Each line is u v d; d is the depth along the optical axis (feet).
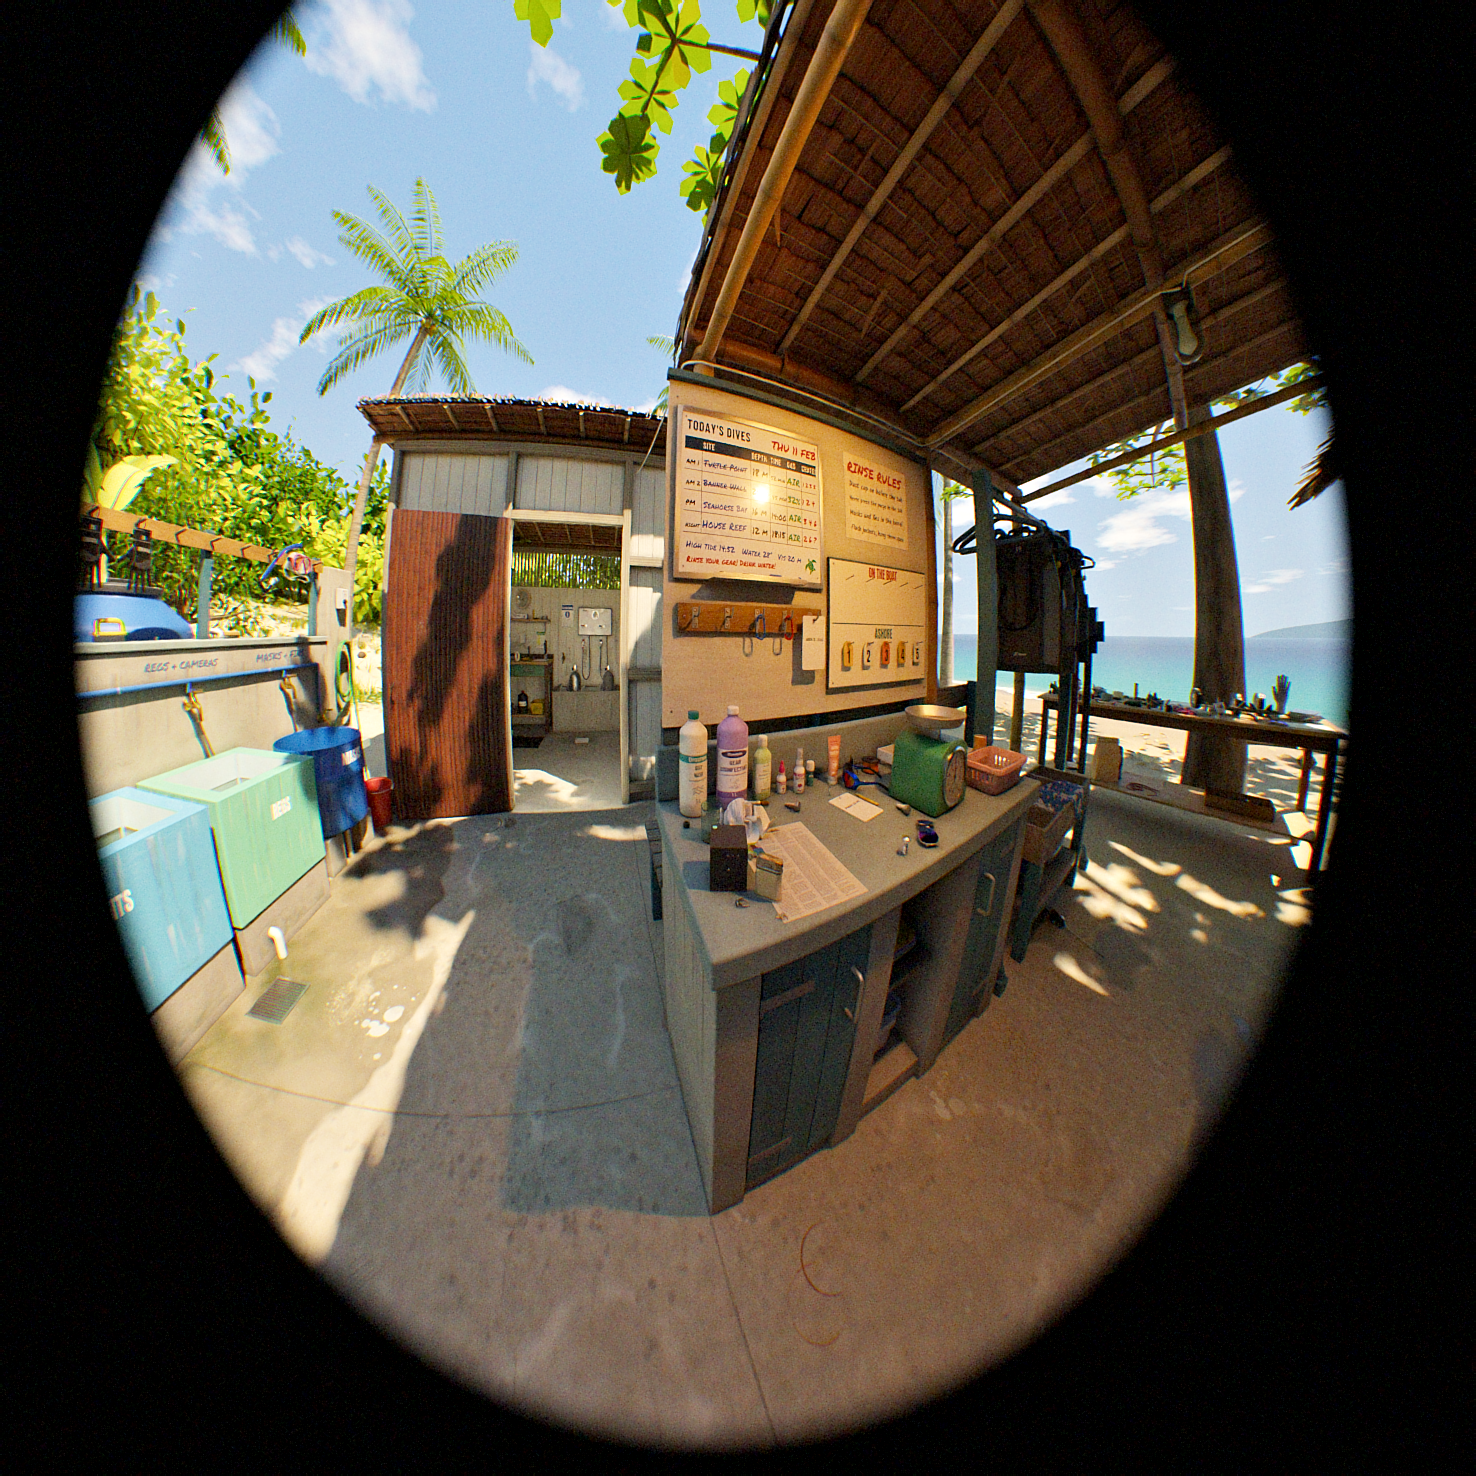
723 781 3.078
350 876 4.208
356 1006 2.358
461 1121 1.852
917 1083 2.396
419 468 7.321
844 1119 2.037
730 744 3.070
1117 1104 1.272
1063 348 2.675
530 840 6.899
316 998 2.146
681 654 3.325
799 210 2.438
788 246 2.782
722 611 3.409
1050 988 2.786
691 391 3.362
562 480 8.765
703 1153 1.805
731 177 2.202
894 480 4.394
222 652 2.820
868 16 1.069
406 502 7.213
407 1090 1.873
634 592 9.483
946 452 5.335
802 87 1.318
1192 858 3.298
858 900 1.855
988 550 3.823
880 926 2.045
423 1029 2.528
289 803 3.045
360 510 19.409
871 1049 2.095
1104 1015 2.100
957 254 2.481
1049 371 2.920
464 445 7.584
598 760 12.198
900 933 2.704
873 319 3.488
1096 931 3.198
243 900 1.949
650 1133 2.204
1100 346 2.757
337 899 3.631
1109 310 2.262
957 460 5.512
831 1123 1.998
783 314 3.653
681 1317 0.938
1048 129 1.225
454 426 7.519
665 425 8.791
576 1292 0.983
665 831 2.753
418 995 2.885
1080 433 4.439
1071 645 3.645
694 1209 1.627
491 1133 1.861
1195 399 2.626
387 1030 2.312
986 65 1.071
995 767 3.326
